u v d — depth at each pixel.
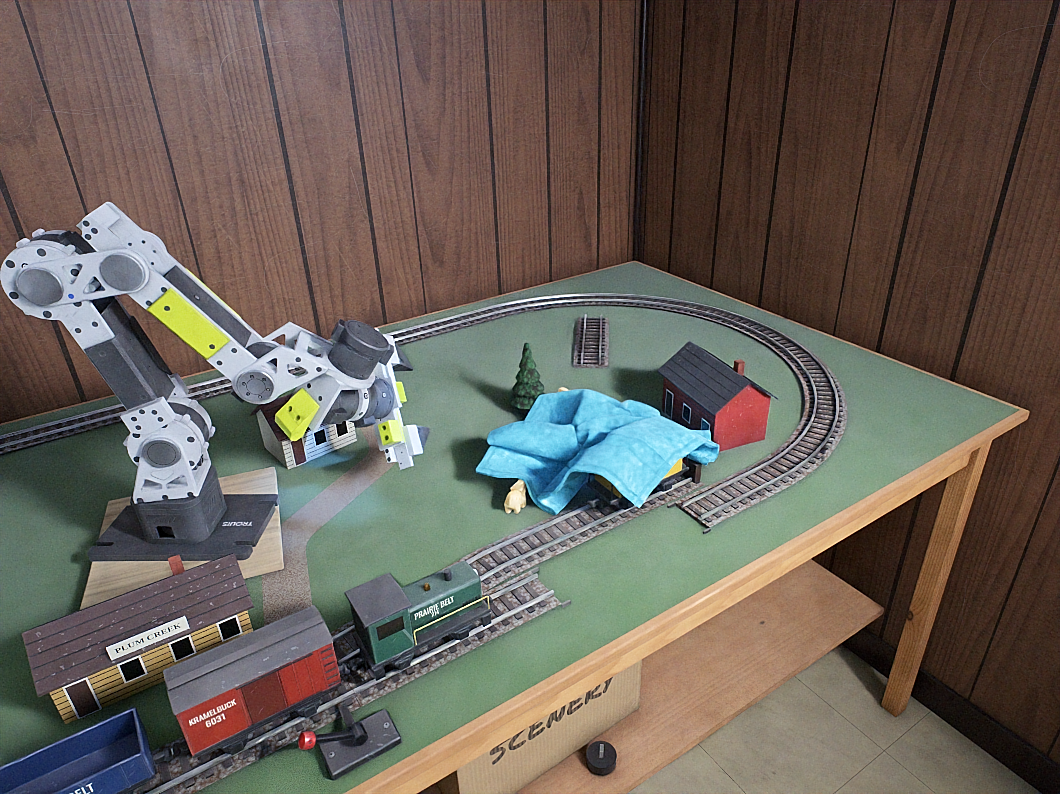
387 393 0.980
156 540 0.934
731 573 0.893
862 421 1.196
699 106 1.650
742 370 1.117
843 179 1.399
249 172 1.366
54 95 1.162
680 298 1.706
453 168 1.592
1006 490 1.304
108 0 1.153
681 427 1.026
